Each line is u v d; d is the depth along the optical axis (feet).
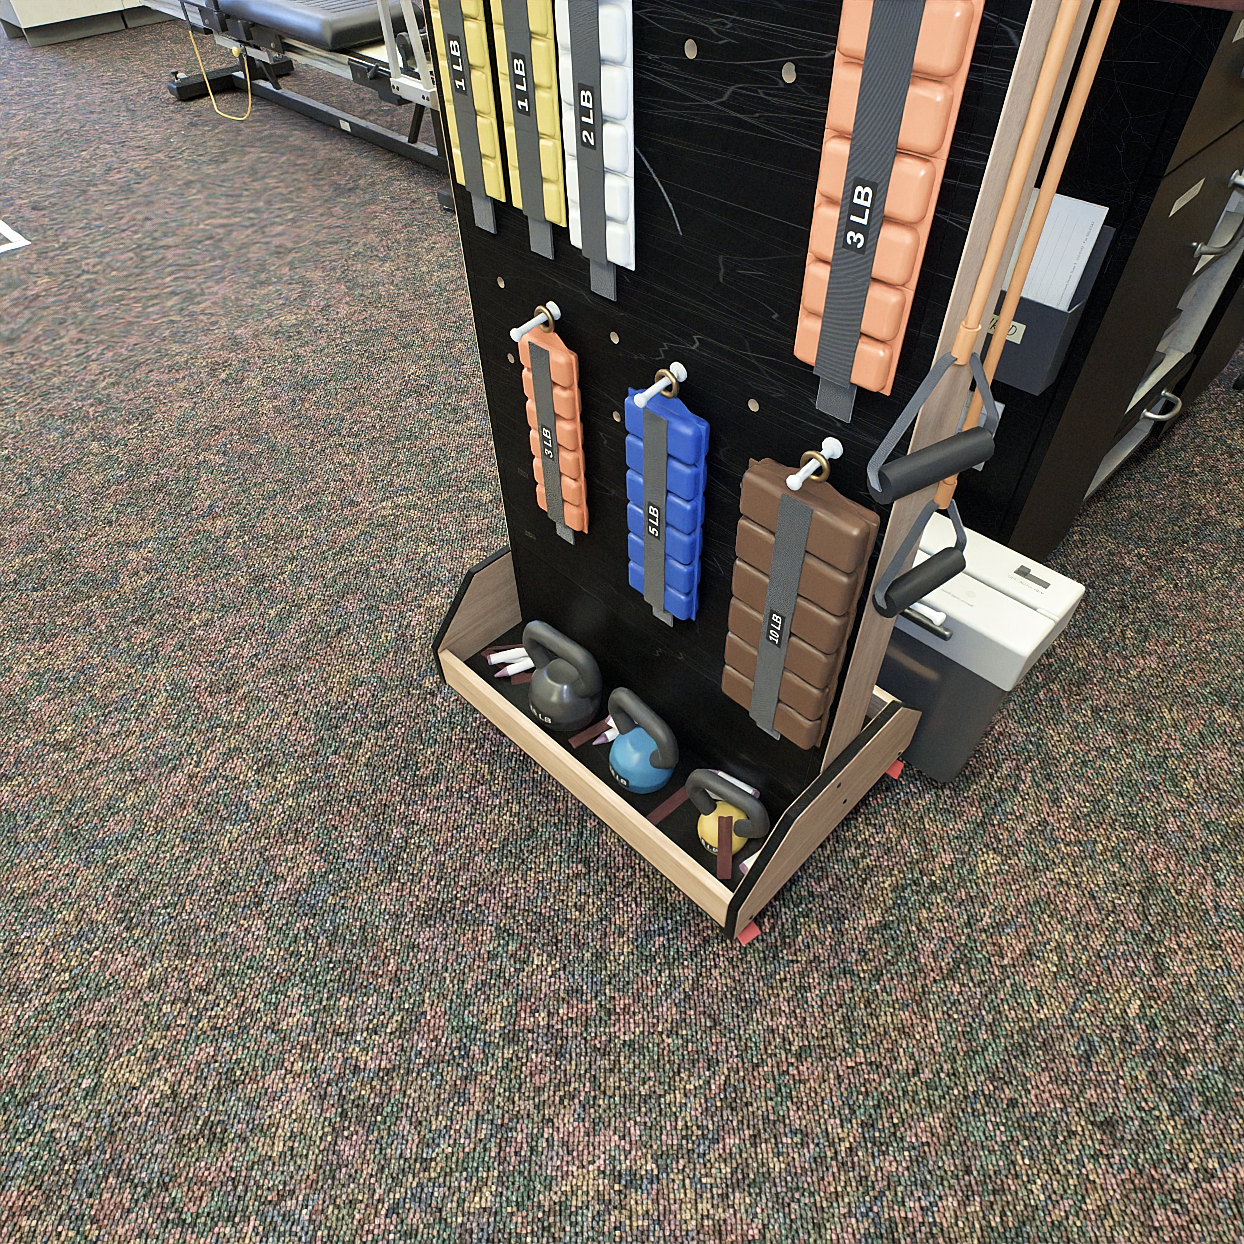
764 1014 3.872
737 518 3.076
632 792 4.192
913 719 4.177
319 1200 3.424
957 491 4.391
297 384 7.572
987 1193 3.399
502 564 4.597
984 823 4.506
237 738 4.969
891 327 2.114
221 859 4.446
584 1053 3.775
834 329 2.220
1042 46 1.730
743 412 2.763
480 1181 3.457
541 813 4.595
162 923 4.218
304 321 8.350
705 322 2.668
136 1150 3.556
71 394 7.522
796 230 2.257
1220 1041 3.765
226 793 4.717
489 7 2.602
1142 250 3.356
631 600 3.945
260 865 4.419
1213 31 2.756
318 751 4.896
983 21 1.698
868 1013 3.868
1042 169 3.311
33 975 4.058
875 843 4.439
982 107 1.782
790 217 2.249
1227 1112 3.579
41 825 4.604
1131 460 6.602
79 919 4.241
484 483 6.559
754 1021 3.853
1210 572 5.752
